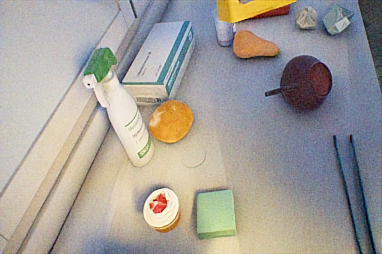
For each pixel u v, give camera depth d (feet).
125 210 2.016
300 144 2.033
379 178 1.762
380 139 1.921
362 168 1.825
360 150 1.904
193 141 2.264
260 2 1.195
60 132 2.014
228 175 2.007
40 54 1.895
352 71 2.348
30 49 1.823
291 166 1.943
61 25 2.068
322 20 2.850
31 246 1.802
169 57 2.613
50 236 1.943
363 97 2.164
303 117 2.172
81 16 2.264
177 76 2.671
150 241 1.836
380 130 1.962
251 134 2.181
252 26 3.051
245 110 2.343
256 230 1.732
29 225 1.830
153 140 2.363
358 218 1.648
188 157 2.179
